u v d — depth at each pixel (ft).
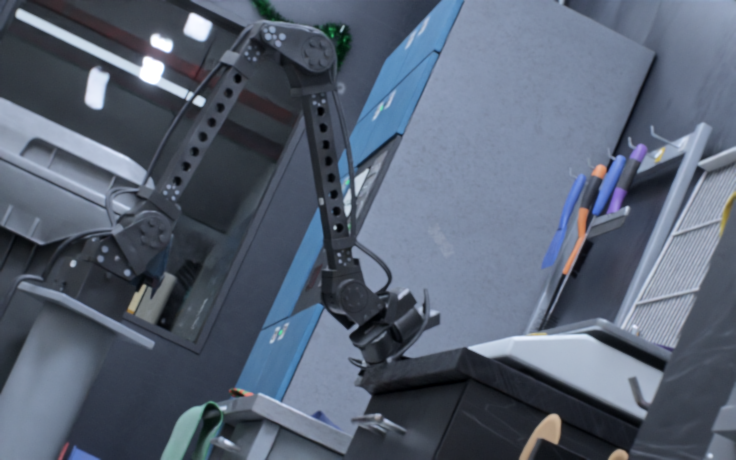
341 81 20.776
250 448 10.626
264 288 20.388
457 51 13.611
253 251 20.410
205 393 20.159
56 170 12.773
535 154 13.630
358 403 13.217
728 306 5.237
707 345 5.258
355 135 16.322
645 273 11.080
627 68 13.821
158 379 20.089
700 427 4.997
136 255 9.637
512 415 6.824
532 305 13.507
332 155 10.189
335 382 13.205
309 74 10.104
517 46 13.693
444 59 13.588
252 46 9.984
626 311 11.035
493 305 13.458
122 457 19.935
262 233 20.448
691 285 10.472
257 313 20.347
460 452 6.776
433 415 7.152
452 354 6.941
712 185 10.967
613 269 12.276
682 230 10.836
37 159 12.766
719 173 10.939
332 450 10.758
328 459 10.715
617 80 13.798
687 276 10.283
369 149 14.667
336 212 10.313
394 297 10.302
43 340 9.472
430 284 13.395
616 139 13.748
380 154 13.960
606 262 12.535
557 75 13.722
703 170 11.294
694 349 5.353
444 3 14.326
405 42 15.865
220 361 20.223
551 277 13.258
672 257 10.797
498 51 13.664
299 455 10.689
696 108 12.105
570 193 13.147
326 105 10.168
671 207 11.151
